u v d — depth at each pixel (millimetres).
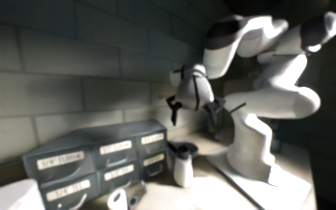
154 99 557
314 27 214
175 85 301
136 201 233
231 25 165
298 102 181
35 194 128
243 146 301
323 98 666
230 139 600
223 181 289
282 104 202
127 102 478
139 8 457
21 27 272
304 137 764
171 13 560
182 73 245
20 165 286
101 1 373
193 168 357
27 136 303
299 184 244
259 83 306
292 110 189
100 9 376
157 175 328
